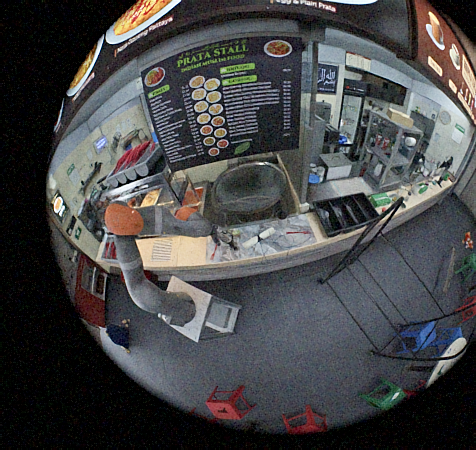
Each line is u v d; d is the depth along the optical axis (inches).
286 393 20.62
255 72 19.34
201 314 25.72
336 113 99.65
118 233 11.69
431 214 84.95
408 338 30.16
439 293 36.86
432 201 82.21
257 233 42.29
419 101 123.72
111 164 72.08
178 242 40.05
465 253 50.93
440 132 74.63
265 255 39.15
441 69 13.84
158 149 29.56
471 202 75.91
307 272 65.74
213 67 16.66
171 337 33.36
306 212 51.20
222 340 39.60
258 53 17.02
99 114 35.61
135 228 14.54
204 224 26.14
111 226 10.65
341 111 100.27
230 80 19.19
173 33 7.46
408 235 75.02
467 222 70.75
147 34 4.81
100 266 35.70
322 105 80.69
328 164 56.79
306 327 46.47
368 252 70.82
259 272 63.34
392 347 30.00
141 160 26.42
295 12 9.19
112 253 26.96
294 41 16.41
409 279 54.64
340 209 48.93
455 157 65.01
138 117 108.60
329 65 73.05
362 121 111.27
